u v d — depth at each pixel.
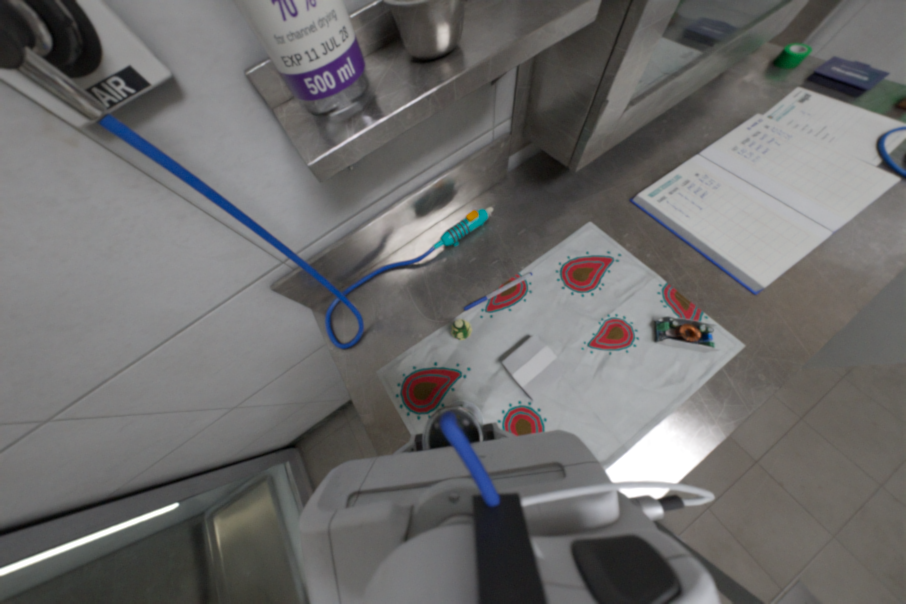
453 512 0.123
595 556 0.078
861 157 0.414
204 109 0.207
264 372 0.574
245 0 0.133
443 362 0.399
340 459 1.172
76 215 0.208
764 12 0.389
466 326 0.377
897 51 0.937
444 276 0.458
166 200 0.238
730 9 0.491
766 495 0.887
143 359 0.356
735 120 0.488
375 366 0.415
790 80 0.505
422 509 0.123
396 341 0.426
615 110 0.334
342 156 0.196
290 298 0.425
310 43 0.152
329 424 1.241
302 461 1.194
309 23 0.145
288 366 0.617
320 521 0.118
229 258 0.320
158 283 0.291
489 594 0.061
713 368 0.335
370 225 0.406
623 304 0.386
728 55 0.405
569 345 0.376
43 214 0.197
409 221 0.454
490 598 0.060
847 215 0.371
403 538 0.116
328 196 0.337
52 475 0.421
